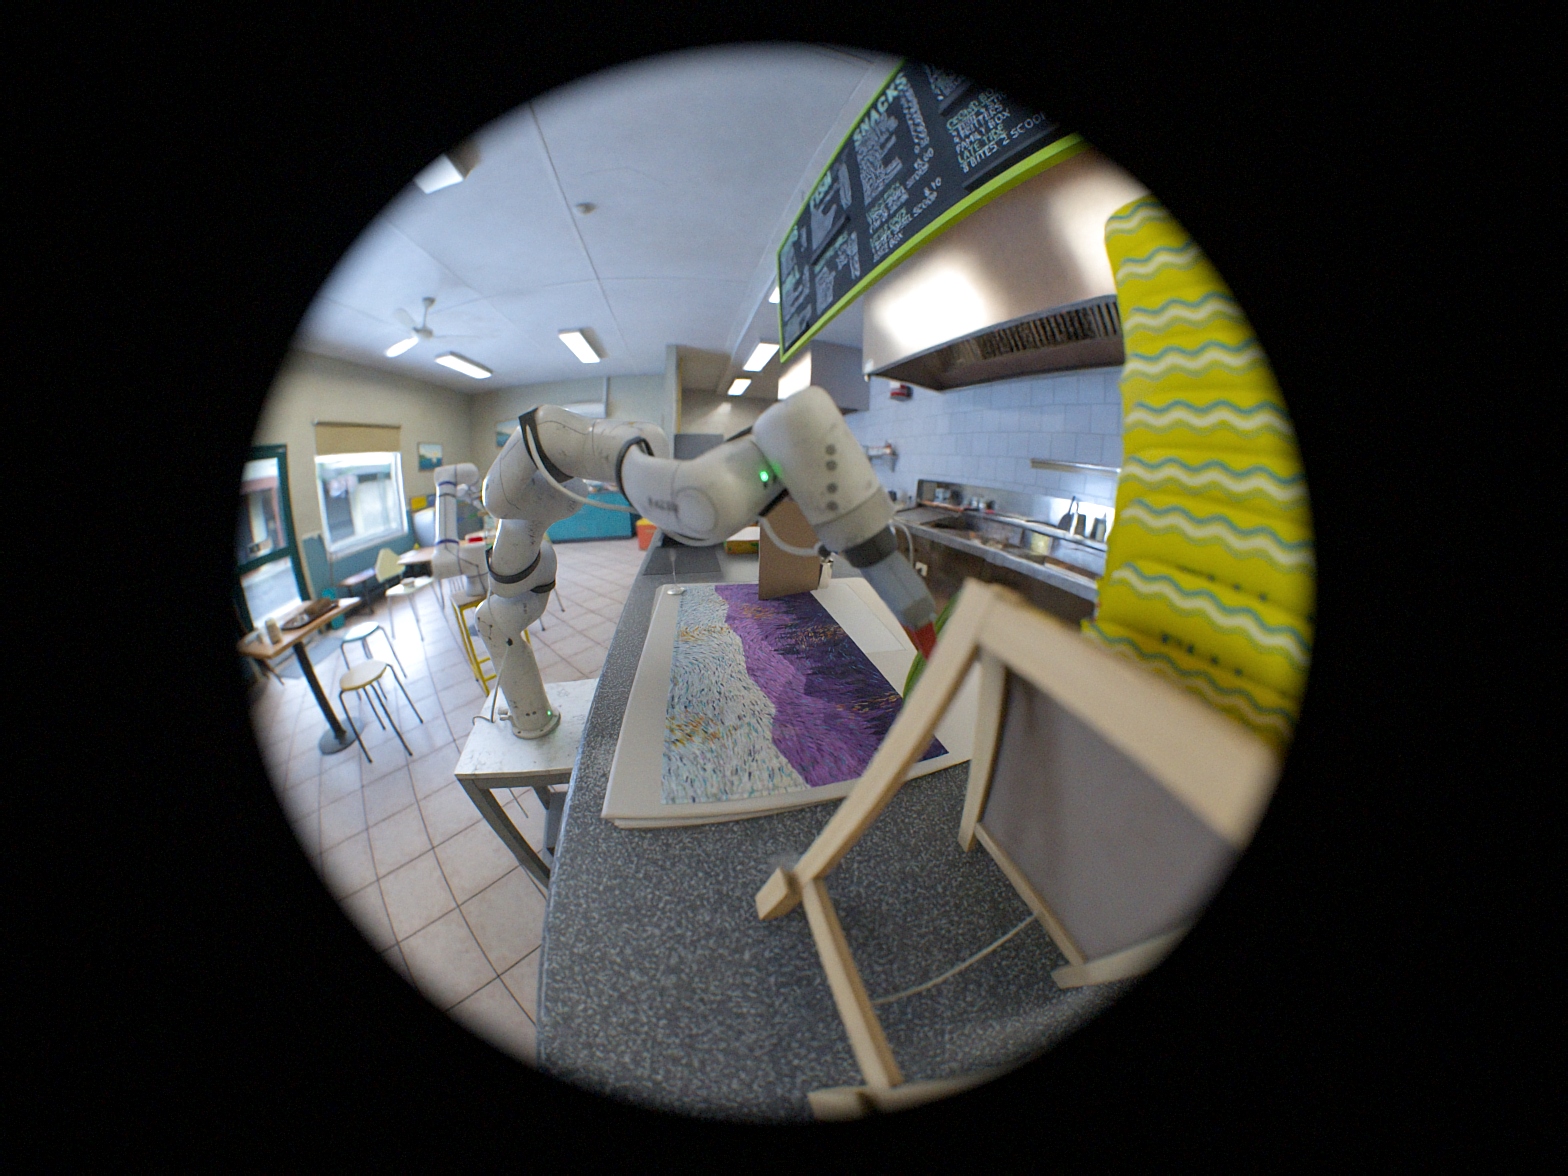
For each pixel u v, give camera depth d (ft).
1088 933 0.284
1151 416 0.334
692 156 2.950
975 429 8.102
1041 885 0.465
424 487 11.594
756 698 1.688
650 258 6.276
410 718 3.953
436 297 4.709
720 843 0.934
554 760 1.766
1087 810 0.343
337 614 2.760
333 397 4.672
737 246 6.101
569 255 5.329
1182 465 0.297
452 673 5.543
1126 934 0.191
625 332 11.131
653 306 9.193
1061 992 0.283
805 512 0.946
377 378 6.719
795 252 4.628
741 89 1.542
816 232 3.734
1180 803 0.174
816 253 3.840
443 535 4.502
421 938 1.060
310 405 3.688
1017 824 0.558
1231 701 0.213
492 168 1.766
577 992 0.380
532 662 1.920
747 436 0.982
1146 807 0.227
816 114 2.035
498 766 1.593
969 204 1.382
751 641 2.270
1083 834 0.348
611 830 0.919
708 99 1.692
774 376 17.719
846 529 0.892
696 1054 0.291
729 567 4.042
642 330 11.173
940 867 0.809
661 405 18.495
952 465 9.243
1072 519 5.064
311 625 2.186
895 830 0.976
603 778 1.135
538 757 1.756
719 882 0.795
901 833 0.961
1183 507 0.308
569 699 2.374
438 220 2.241
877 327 7.231
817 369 12.281
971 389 7.917
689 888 0.764
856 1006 0.322
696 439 15.092
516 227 3.615
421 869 1.786
